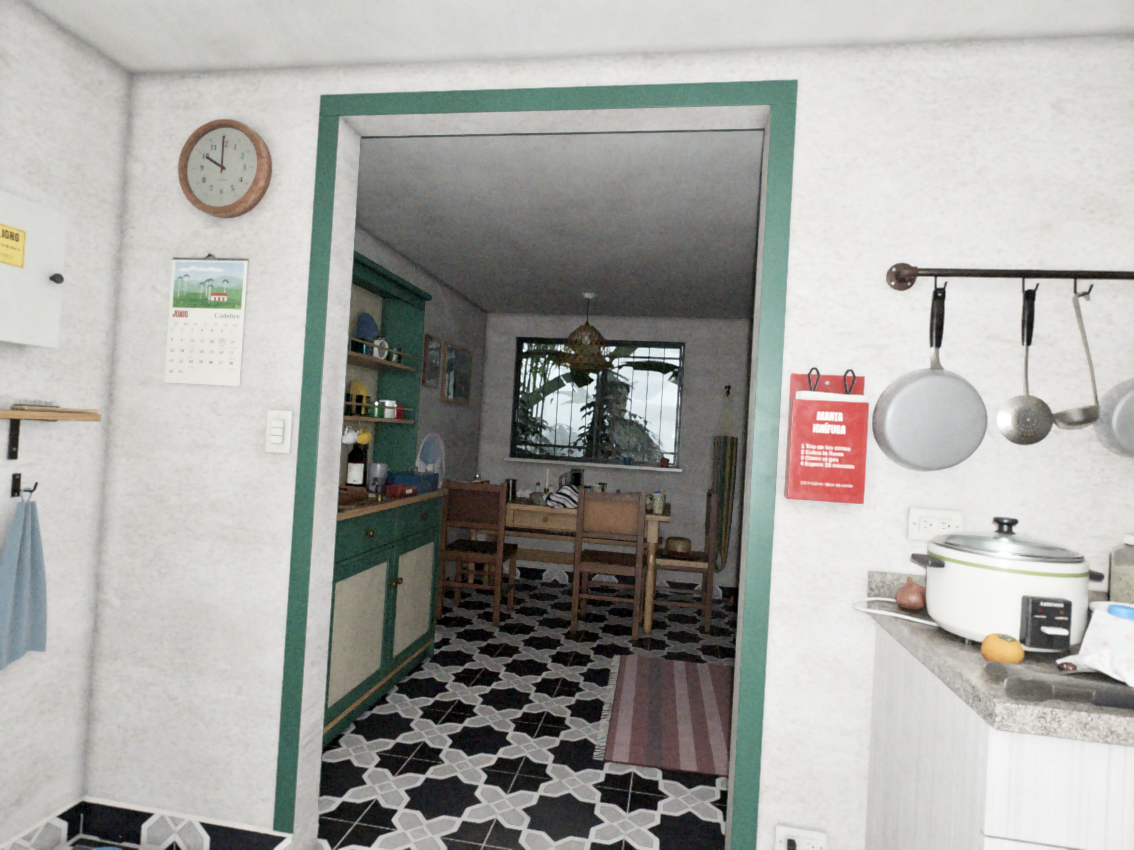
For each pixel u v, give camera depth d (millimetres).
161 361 1848
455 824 2006
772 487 1555
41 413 1537
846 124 1552
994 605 1129
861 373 1533
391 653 2907
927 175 1519
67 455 1753
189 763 1804
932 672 1133
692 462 5124
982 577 1143
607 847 1938
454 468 4856
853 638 1522
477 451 5399
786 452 1554
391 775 2262
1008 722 905
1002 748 923
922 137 1523
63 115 1689
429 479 3413
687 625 4292
